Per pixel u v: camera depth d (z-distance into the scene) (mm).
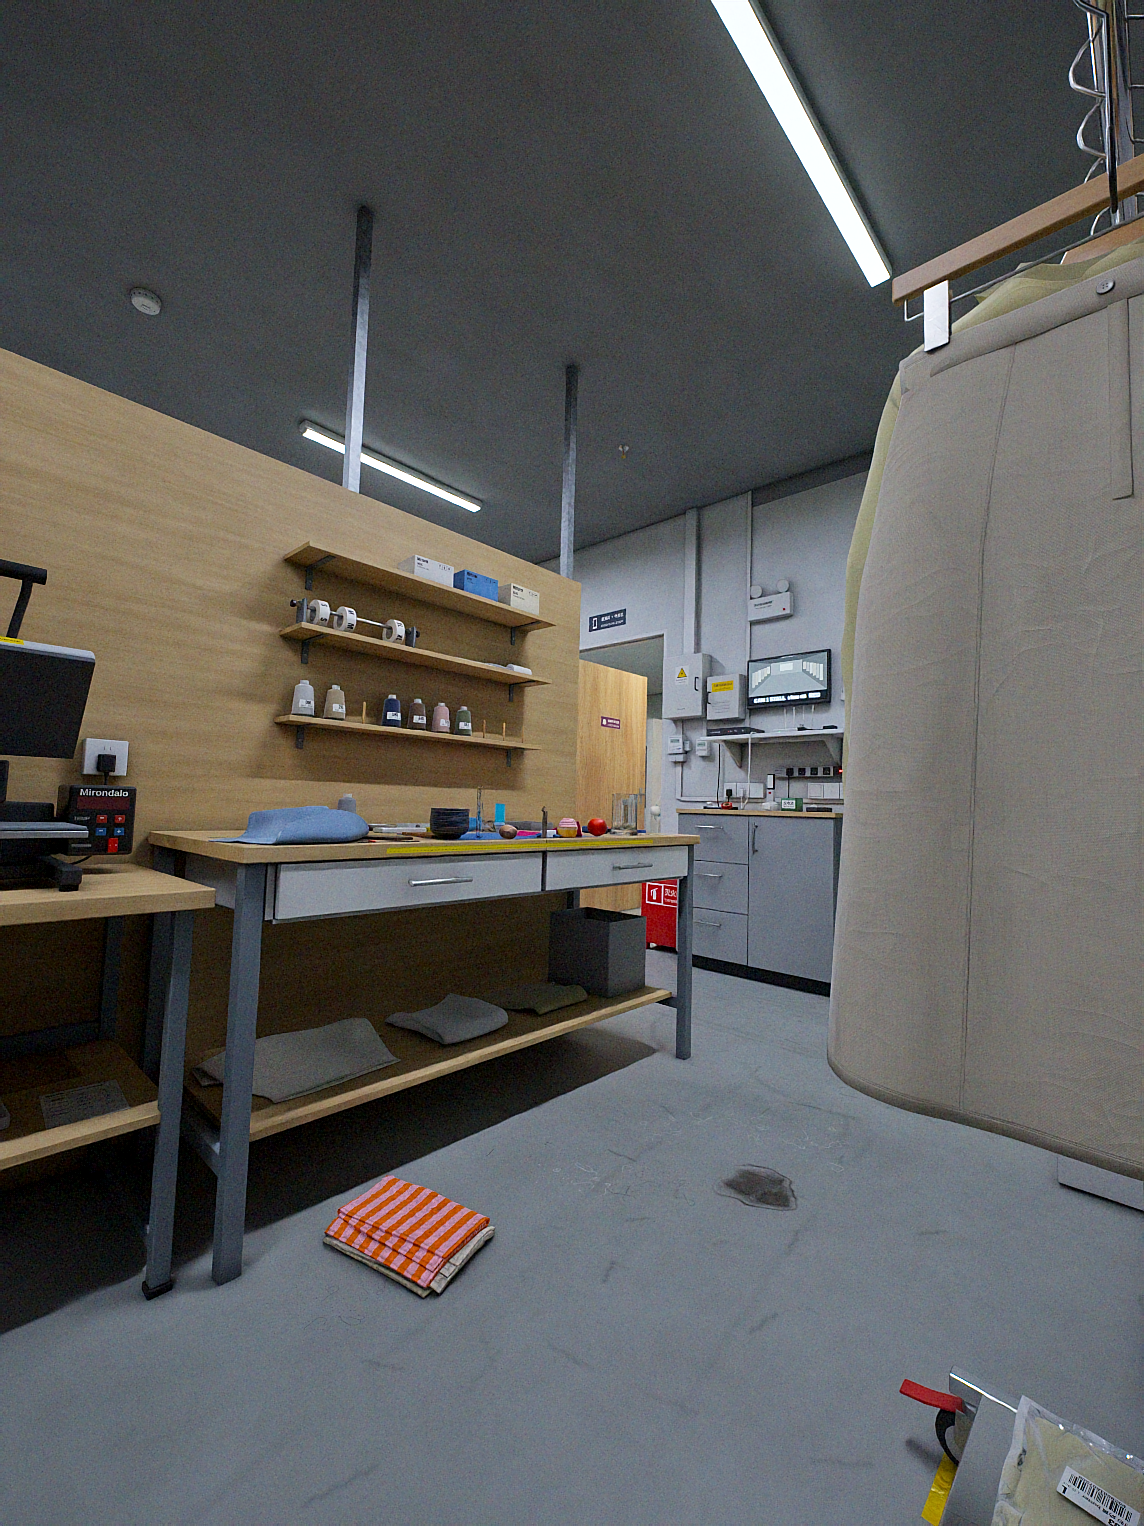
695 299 2529
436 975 2279
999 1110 547
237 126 1925
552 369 2958
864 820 622
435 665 2255
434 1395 969
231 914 1789
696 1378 1011
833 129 1886
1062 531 550
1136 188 534
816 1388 999
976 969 562
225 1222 1182
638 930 2374
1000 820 566
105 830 1373
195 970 1720
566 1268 1243
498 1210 1415
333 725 1914
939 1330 1119
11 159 2046
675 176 2040
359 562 1922
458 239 2290
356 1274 1212
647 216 2180
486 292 2523
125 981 1605
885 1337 1100
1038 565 559
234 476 1825
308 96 1838
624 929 2314
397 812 2181
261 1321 1097
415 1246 1230
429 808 2276
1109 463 529
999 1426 817
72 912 1045
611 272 2412
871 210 2136
